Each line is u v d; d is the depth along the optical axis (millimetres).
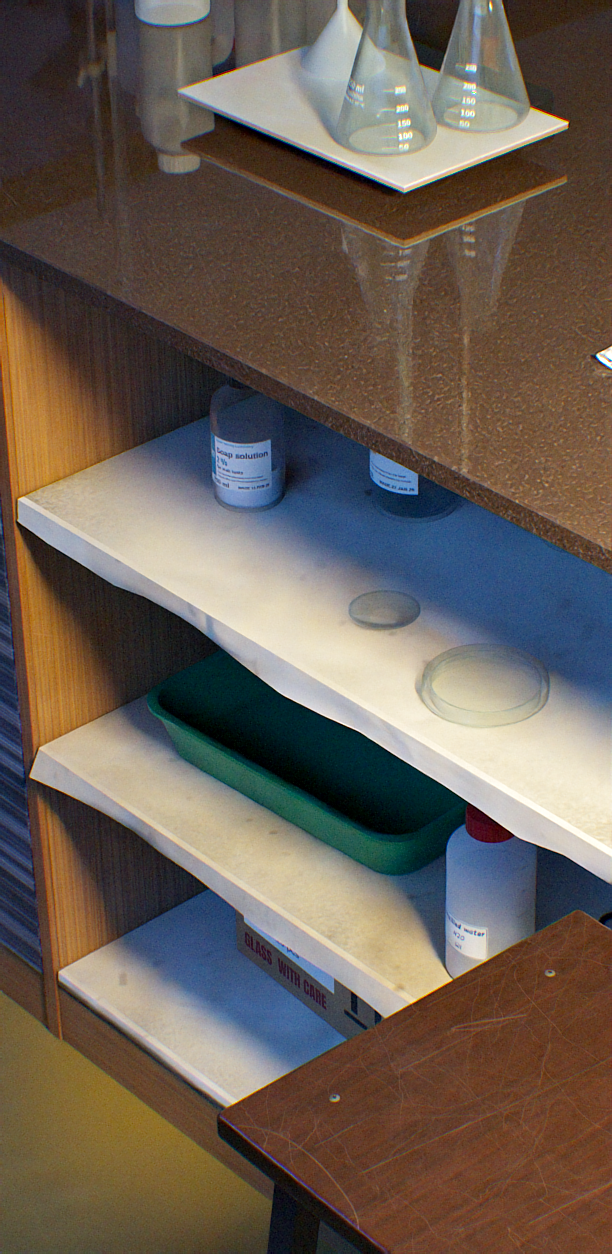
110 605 2768
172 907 3004
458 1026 2023
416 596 2473
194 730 2687
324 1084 1975
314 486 2633
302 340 2282
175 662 2861
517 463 2112
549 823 2206
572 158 2569
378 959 2496
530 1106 1952
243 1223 2741
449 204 2491
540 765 2263
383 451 2164
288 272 2385
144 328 2342
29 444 2615
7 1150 2832
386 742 2329
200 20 2874
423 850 2577
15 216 2491
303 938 2537
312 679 2375
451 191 2514
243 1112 1953
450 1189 1886
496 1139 1925
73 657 2762
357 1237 1861
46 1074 2926
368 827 2652
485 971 2073
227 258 2410
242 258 2409
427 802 2683
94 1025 2904
